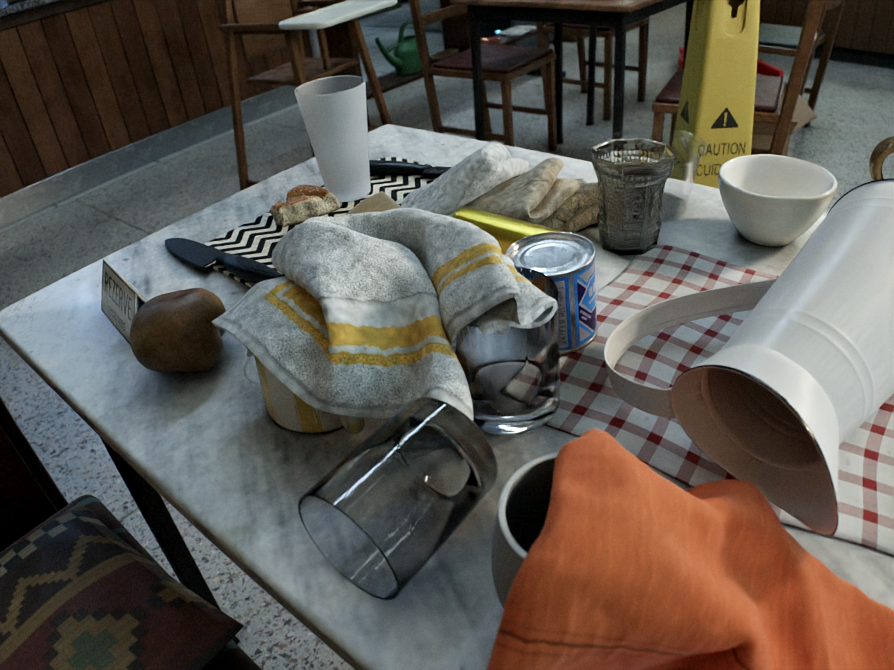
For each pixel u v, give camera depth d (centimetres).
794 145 279.4
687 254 67.2
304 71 238.7
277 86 394.0
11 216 300.0
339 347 44.4
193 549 135.1
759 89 204.1
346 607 38.6
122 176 334.7
